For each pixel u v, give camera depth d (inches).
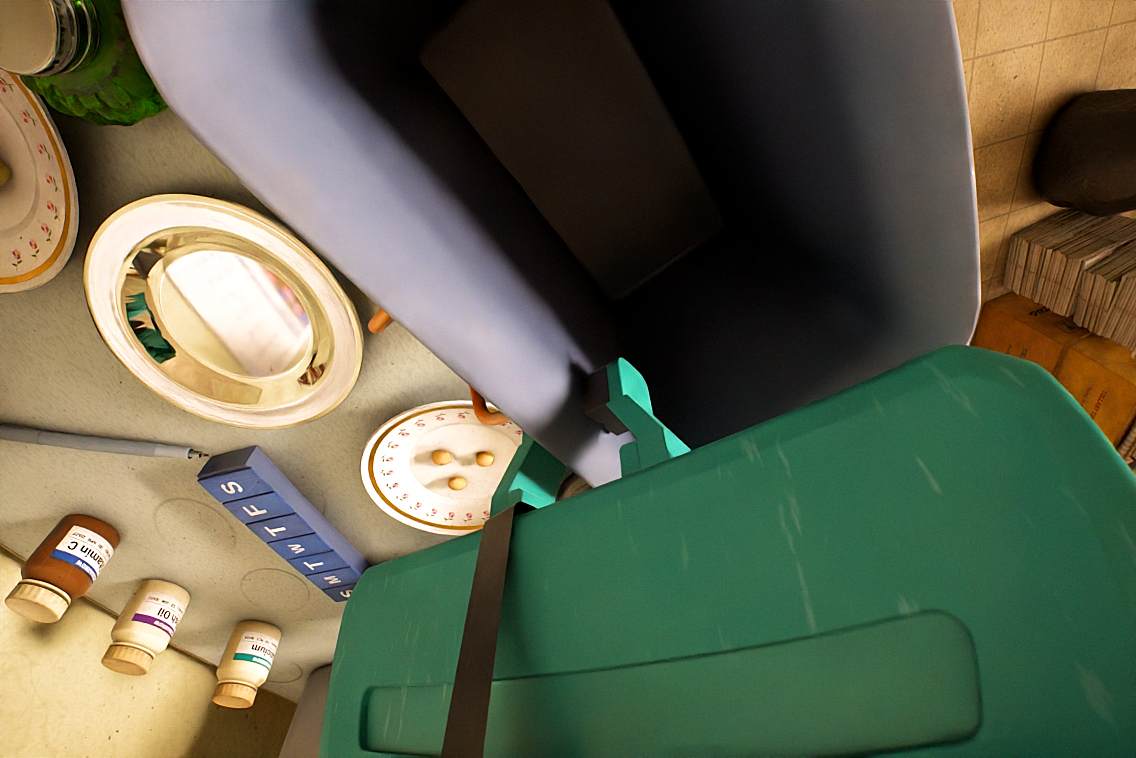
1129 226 39.28
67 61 4.76
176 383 9.20
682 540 3.14
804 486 2.79
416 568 4.98
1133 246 37.56
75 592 10.57
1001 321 49.69
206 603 15.08
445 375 10.69
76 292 8.14
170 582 14.04
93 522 11.63
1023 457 2.05
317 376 9.75
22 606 9.56
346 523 13.34
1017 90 36.61
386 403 10.92
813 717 2.15
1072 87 36.92
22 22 4.18
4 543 12.05
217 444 10.90
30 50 4.37
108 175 7.10
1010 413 2.19
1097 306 39.09
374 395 10.73
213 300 8.72
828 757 1.99
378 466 11.39
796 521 2.71
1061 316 45.15
